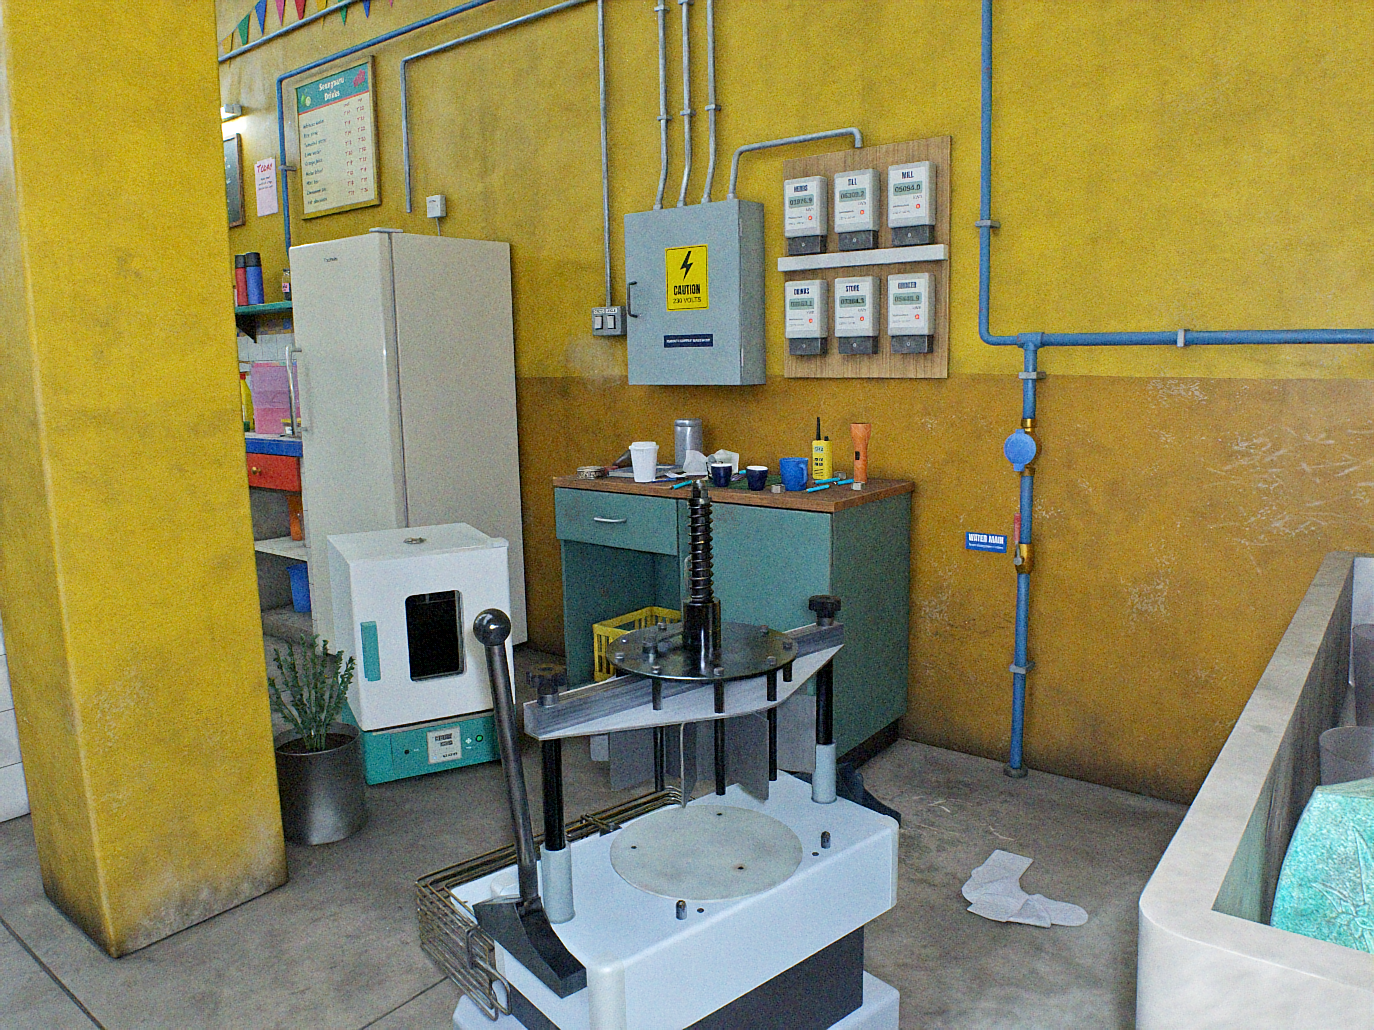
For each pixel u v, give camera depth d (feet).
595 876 4.569
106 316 5.919
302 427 12.127
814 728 4.490
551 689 4.048
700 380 10.199
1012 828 7.894
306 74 14.628
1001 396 8.734
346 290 11.266
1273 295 7.294
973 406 8.909
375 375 11.128
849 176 9.103
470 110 12.482
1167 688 8.173
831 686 5.203
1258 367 7.428
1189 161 7.522
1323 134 6.935
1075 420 8.358
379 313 10.930
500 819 8.258
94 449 5.930
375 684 8.757
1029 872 7.208
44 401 5.681
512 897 4.251
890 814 5.262
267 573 14.344
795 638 4.961
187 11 6.120
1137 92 7.681
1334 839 2.426
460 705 9.149
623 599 11.121
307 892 7.112
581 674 10.670
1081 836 7.719
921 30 8.707
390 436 11.146
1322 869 2.452
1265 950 1.754
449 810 8.434
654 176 10.798
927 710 9.613
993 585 9.021
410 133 13.281
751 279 9.911
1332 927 2.432
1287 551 7.472
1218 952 1.774
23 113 5.442
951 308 8.909
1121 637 8.359
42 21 5.465
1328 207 6.985
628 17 10.719
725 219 9.735
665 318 10.373
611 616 10.982
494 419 12.338
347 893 7.100
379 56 13.487
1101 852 7.456
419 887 5.283
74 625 5.913
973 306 8.779
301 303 11.890
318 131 14.523
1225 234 7.440
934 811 8.237
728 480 9.102
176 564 6.396
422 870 7.427
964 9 8.439
